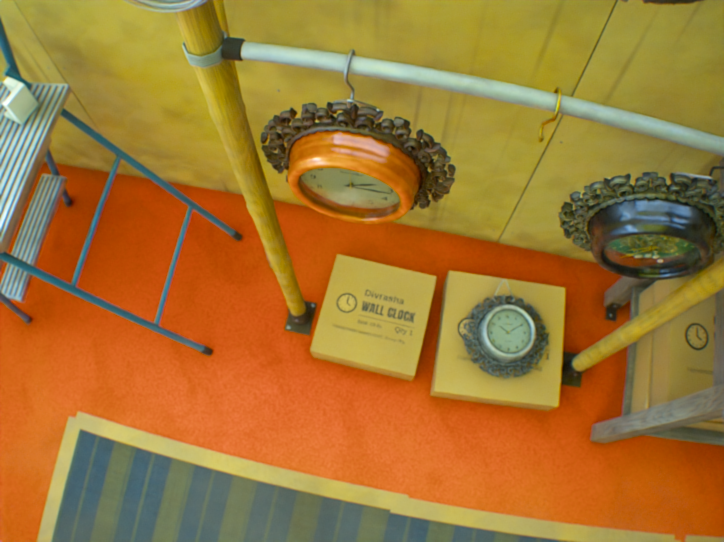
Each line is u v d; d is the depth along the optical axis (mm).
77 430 1589
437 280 1741
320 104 1306
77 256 1788
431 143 765
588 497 1504
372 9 992
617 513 1483
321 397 1624
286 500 1522
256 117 1410
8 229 1039
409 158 802
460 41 1020
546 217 1560
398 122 737
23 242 1545
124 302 1731
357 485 1534
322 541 1482
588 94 1063
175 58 1238
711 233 751
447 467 1549
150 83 1349
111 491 1528
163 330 1505
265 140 854
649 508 1482
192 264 1771
